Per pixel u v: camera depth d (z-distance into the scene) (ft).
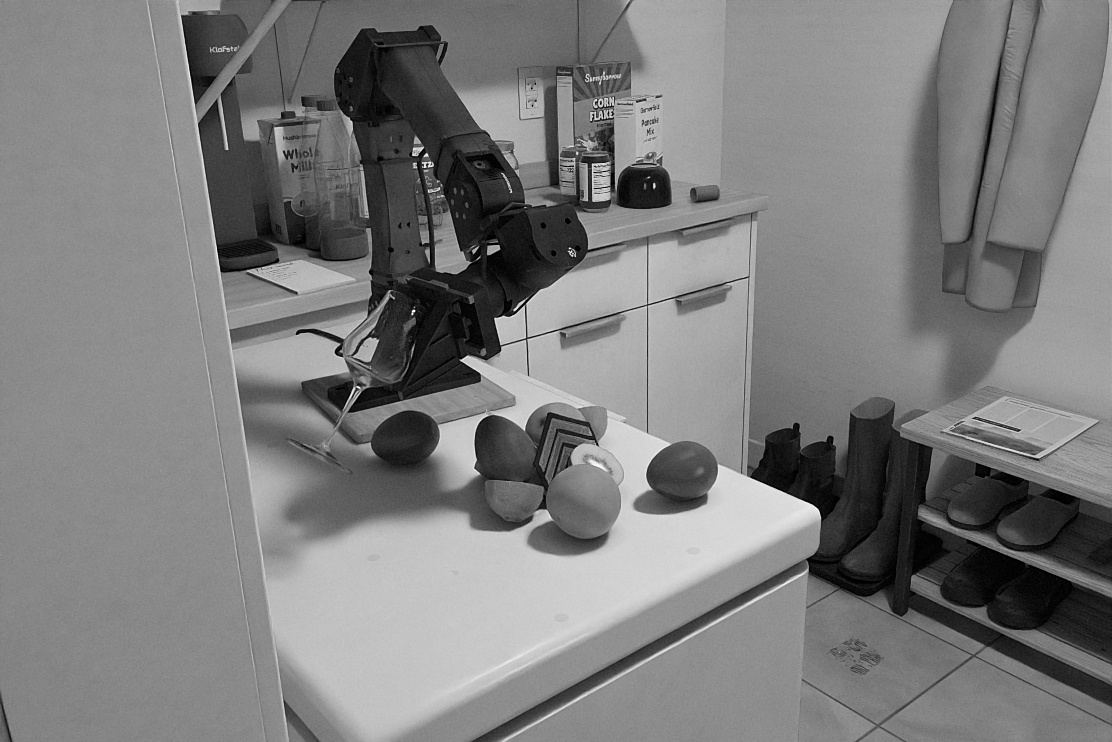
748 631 3.205
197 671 1.808
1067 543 6.814
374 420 3.980
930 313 7.969
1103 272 6.875
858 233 8.310
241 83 6.379
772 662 3.339
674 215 6.850
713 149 9.182
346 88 3.780
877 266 8.244
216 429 1.713
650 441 3.819
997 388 7.589
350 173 5.787
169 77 1.539
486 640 2.674
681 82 8.725
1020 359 7.480
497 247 6.138
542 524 3.247
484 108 7.544
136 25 1.478
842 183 8.316
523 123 7.799
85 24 1.437
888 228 8.080
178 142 1.571
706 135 9.080
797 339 9.080
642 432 3.904
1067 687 6.699
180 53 1.540
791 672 3.430
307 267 5.741
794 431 9.116
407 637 2.698
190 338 1.644
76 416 1.564
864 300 8.421
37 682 1.634
